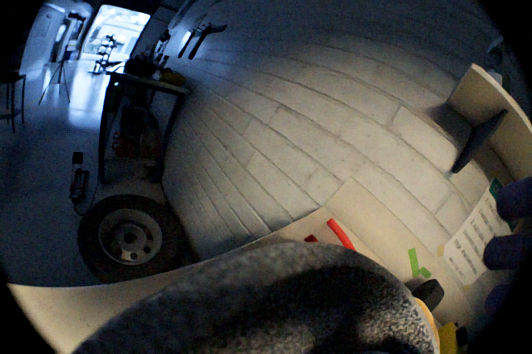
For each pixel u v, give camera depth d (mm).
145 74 757
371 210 292
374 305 66
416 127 238
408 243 225
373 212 289
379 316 59
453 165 177
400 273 220
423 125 225
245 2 651
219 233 671
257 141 535
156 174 1183
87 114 1237
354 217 316
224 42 732
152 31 4856
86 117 1189
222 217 654
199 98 840
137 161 1017
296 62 436
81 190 621
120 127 1093
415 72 215
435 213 202
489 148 95
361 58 304
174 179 1034
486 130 75
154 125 1632
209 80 784
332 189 374
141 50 5304
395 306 57
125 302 52
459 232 146
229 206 623
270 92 504
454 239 152
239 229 585
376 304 65
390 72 260
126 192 956
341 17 311
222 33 768
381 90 284
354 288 73
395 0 161
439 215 194
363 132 324
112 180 937
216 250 692
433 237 196
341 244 252
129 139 1113
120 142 922
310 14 382
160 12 4200
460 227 147
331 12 329
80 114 1134
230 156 624
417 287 162
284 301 60
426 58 181
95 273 324
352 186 324
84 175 756
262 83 528
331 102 373
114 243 537
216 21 873
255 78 551
